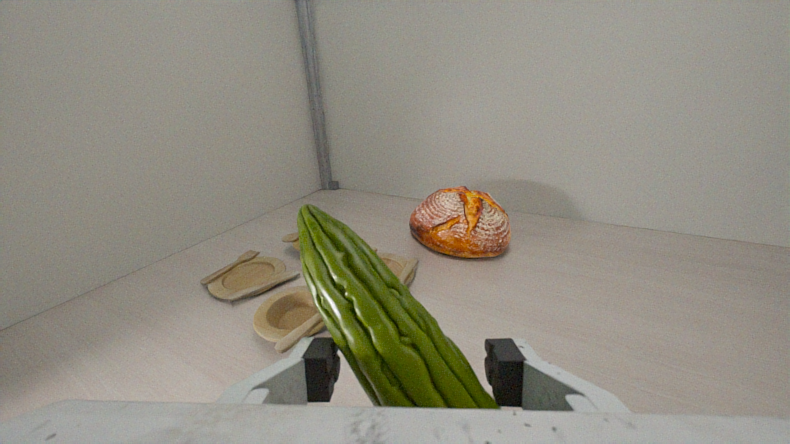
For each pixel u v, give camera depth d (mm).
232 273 533
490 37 645
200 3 584
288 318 417
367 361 93
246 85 704
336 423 60
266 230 717
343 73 843
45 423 63
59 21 423
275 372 91
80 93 454
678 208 615
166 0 533
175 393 322
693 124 553
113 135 498
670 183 604
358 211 816
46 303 460
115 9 474
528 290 467
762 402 292
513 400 96
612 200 664
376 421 60
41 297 454
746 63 493
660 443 53
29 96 410
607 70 578
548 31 595
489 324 402
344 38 799
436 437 56
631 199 647
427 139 807
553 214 735
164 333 406
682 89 541
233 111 686
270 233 700
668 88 549
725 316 401
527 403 94
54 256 459
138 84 517
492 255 545
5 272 417
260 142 768
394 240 645
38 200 434
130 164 526
